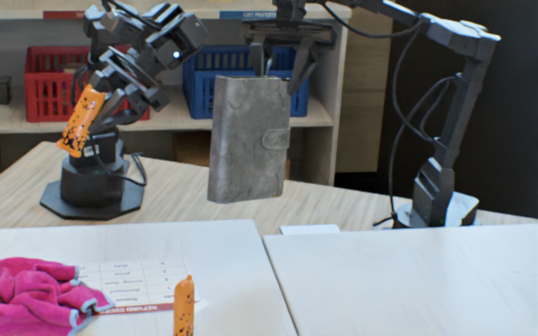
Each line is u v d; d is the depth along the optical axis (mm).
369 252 1525
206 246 1517
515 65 2565
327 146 3309
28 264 1394
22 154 3491
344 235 1575
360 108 3682
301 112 3233
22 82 3381
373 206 1982
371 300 1392
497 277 1472
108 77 1399
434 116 3163
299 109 3227
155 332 1289
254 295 1388
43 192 1965
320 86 3382
